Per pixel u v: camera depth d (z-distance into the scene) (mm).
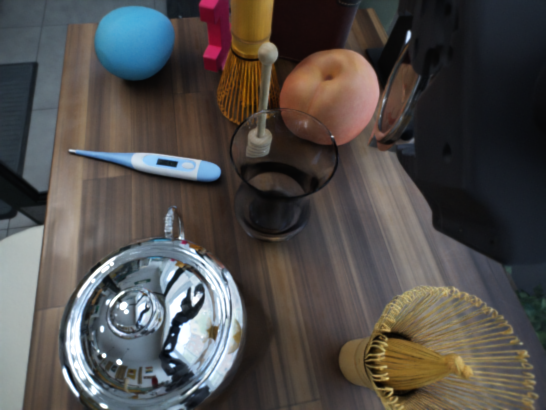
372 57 346
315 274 243
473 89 62
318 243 254
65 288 228
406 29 287
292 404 206
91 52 329
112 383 130
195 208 261
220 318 151
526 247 67
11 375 454
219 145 289
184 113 302
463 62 63
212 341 144
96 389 137
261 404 205
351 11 276
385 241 258
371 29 371
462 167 67
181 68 327
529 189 65
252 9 211
